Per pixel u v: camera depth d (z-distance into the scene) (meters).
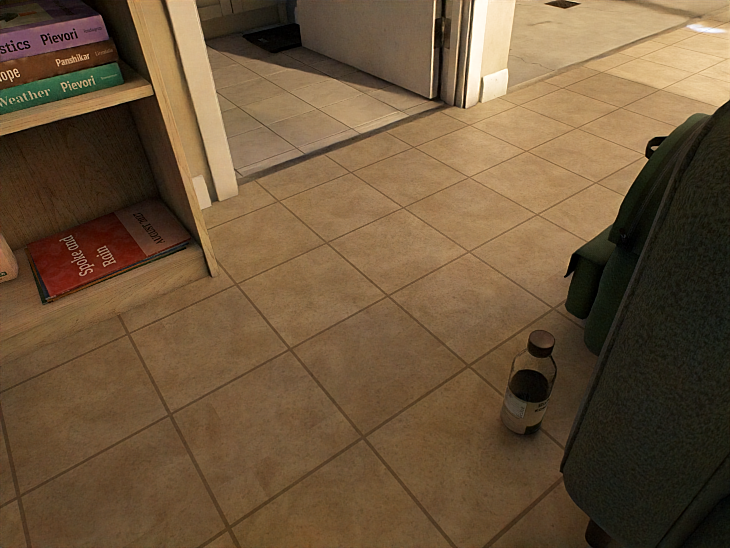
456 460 0.772
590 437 0.487
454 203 1.297
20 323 0.921
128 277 1.006
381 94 1.850
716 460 0.391
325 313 1.019
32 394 0.897
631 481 0.462
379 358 0.927
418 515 0.712
